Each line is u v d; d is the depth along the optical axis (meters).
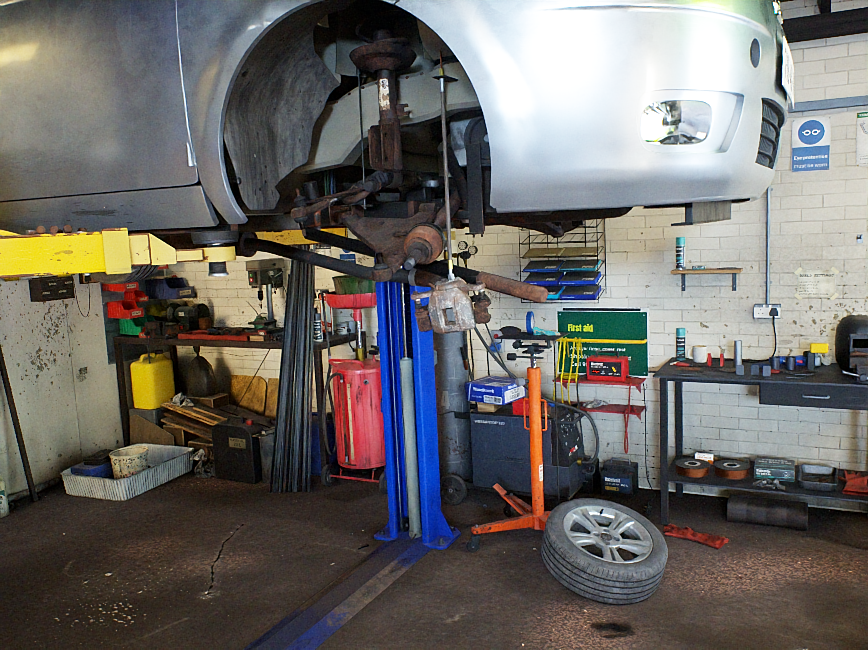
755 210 4.662
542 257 5.098
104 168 2.092
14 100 2.182
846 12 4.232
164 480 5.784
